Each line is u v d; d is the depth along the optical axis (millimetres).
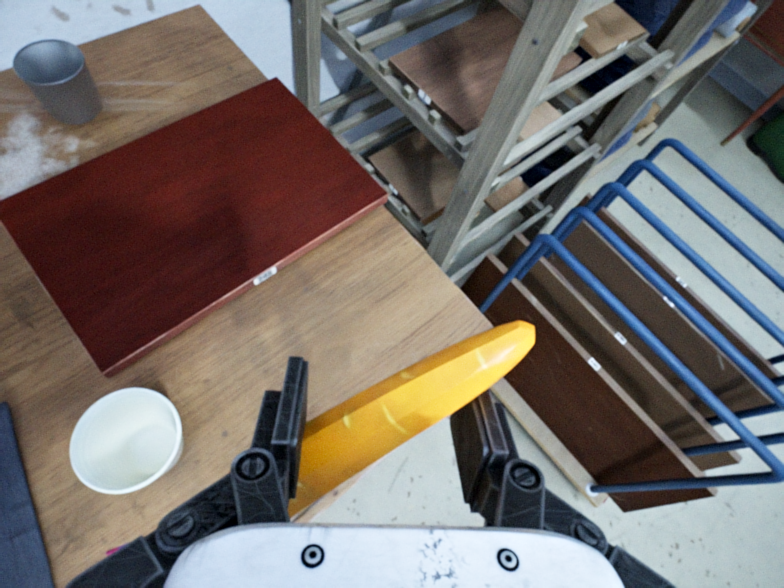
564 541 109
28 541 400
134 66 639
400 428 161
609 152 1647
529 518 128
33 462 430
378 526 108
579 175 1233
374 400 162
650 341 771
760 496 1413
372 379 509
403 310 549
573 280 1234
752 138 2034
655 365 1172
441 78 756
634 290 1115
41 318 484
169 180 509
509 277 977
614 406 1066
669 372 1152
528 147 741
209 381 483
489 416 155
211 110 557
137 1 670
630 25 892
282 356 505
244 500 122
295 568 96
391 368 518
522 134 1092
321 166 547
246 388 486
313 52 876
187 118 547
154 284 459
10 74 604
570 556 106
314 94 966
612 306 792
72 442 364
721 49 1467
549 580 101
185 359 489
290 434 139
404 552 102
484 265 1163
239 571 95
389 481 1275
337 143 565
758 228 1868
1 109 580
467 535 107
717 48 1442
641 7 1103
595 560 107
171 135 534
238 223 500
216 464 452
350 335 526
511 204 1020
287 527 103
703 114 2108
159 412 424
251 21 816
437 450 1328
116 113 603
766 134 1976
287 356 506
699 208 909
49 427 444
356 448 162
